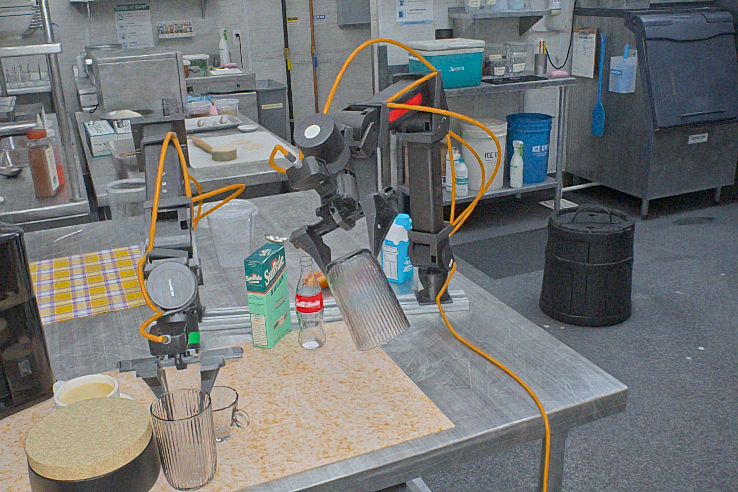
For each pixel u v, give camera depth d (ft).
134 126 3.727
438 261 4.604
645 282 12.068
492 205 16.380
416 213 4.538
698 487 7.233
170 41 18.299
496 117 15.924
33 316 3.812
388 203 3.234
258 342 4.408
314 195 7.542
